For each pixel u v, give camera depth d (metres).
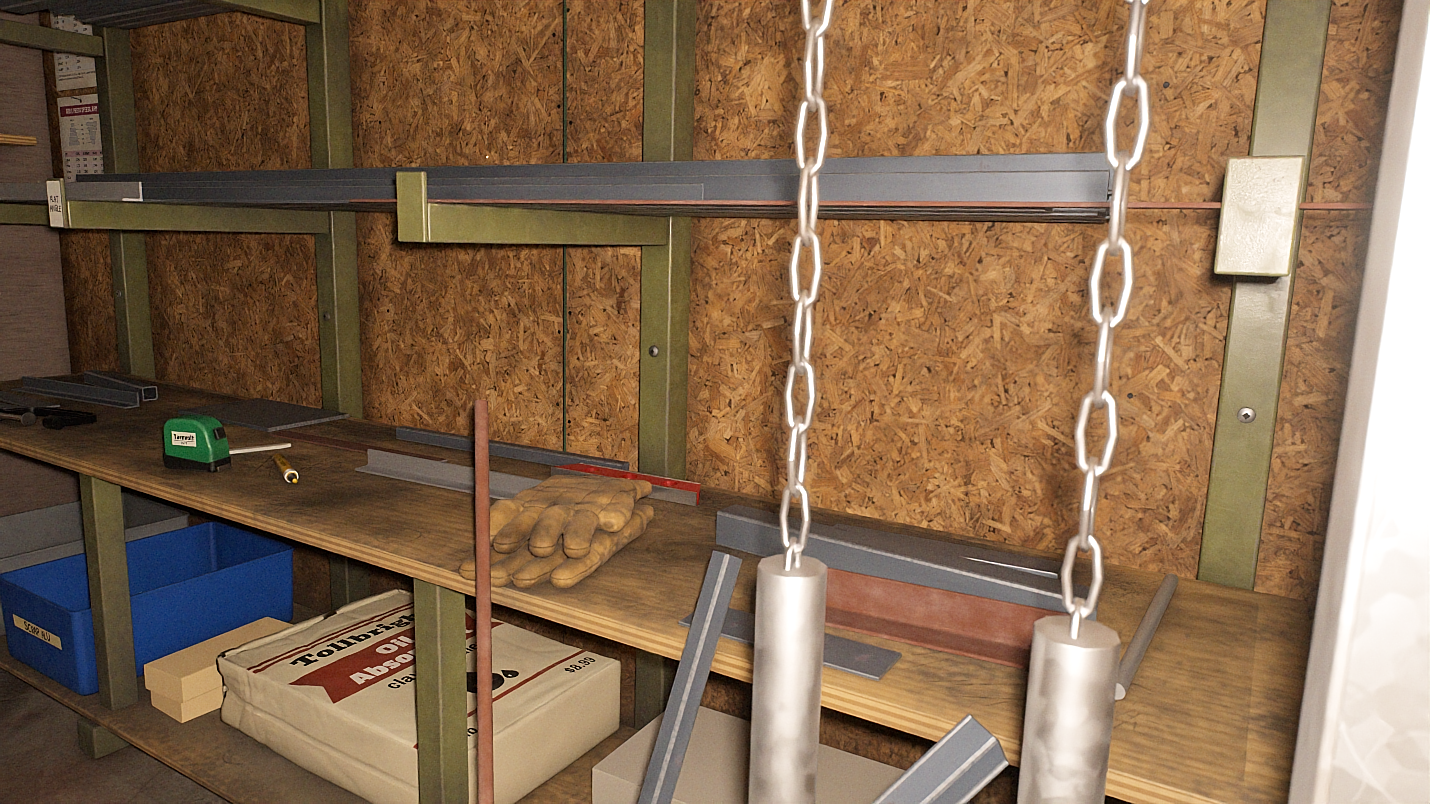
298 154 1.697
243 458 1.291
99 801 1.239
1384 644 0.257
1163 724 0.639
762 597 0.436
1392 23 0.844
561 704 1.210
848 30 1.116
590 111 1.335
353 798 1.160
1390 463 0.251
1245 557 0.900
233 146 1.798
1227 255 0.524
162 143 1.927
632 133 1.301
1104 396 0.355
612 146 1.322
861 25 1.107
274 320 1.801
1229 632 0.796
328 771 1.177
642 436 1.271
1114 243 0.345
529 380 1.466
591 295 1.378
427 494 1.141
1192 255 0.954
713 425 1.293
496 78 1.421
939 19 1.058
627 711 1.447
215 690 1.357
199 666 1.334
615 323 1.361
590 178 1.027
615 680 1.310
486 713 0.769
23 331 2.129
